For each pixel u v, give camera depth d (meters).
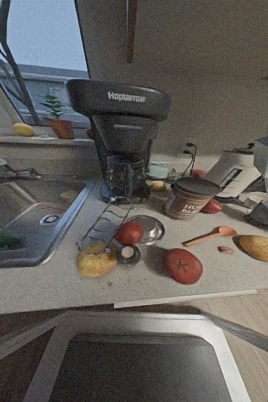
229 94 0.368
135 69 0.312
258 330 0.619
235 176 0.319
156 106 0.166
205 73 0.327
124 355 0.415
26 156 0.496
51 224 0.452
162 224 0.280
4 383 0.457
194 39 0.215
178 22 0.184
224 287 0.171
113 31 0.262
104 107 0.155
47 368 0.427
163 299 0.271
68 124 0.415
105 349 0.424
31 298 0.149
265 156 0.147
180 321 0.552
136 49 0.250
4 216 0.430
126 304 0.261
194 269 0.149
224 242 0.244
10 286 0.159
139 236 0.185
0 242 0.325
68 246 0.217
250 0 0.150
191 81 0.338
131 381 0.372
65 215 0.292
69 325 0.523
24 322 0.602
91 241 0.230
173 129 0.444
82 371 0.383
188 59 0.273
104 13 0.244
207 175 0.392
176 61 0.283
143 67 0.310
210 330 0.531
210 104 0.387
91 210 0.318
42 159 0.495
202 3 0.156
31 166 0.467
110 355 0.413
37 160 0.497
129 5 0.164
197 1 0.154
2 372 0.477
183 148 0.509
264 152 0.147
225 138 0.488
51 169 0.540
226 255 0.217
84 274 0.163
